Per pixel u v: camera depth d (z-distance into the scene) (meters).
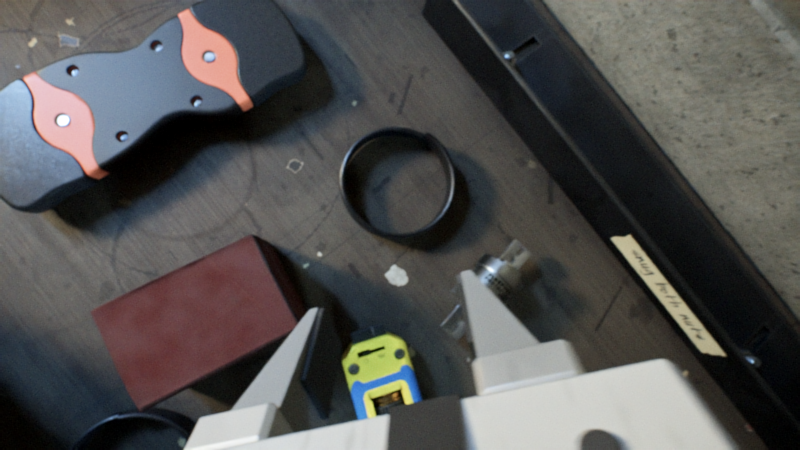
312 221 0.256
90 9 0.253
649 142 0.293
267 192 0.255
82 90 0.227
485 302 0.123
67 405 0.228
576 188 0.265
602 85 0.293
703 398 0.277
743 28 0.212
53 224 0.237
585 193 0.260
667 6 0.234
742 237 0.292
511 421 0.073
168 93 0.233
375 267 0.258
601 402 0.071
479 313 0.119
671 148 0.292
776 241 0.273
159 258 0.243
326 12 0.273
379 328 0.239
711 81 0.241
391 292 0.258
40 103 0.224
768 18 0.201
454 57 0.281
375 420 0.082
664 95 0.271
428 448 0.071
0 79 0.242
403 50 0.277
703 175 0.285
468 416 0.077
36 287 0.233
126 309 0.190
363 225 0.246
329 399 0.134
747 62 0.220
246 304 0.197
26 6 0.249
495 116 0.280
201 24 0.241
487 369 0.094
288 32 0.246
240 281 0.198
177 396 0.236
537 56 0.285
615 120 0.287
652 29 0.249
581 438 0.065
